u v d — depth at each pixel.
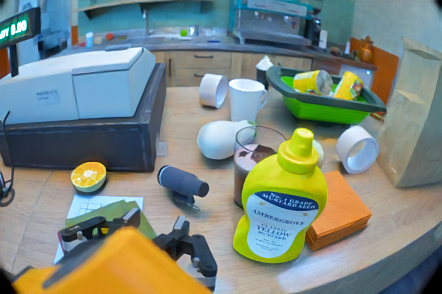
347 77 0.636
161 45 1.707
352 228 0.309
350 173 0.462
